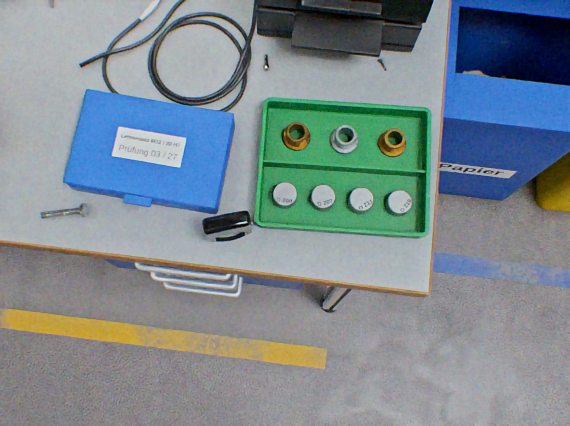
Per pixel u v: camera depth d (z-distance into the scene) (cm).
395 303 174.0
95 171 86.3
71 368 170.3
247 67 92.7
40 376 169.8
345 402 168.5
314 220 88.6
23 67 93.8
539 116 125.8
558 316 173.3
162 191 85.7
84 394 168.9
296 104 90.2
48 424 167.3
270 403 168.4
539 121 125.6
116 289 174.8
